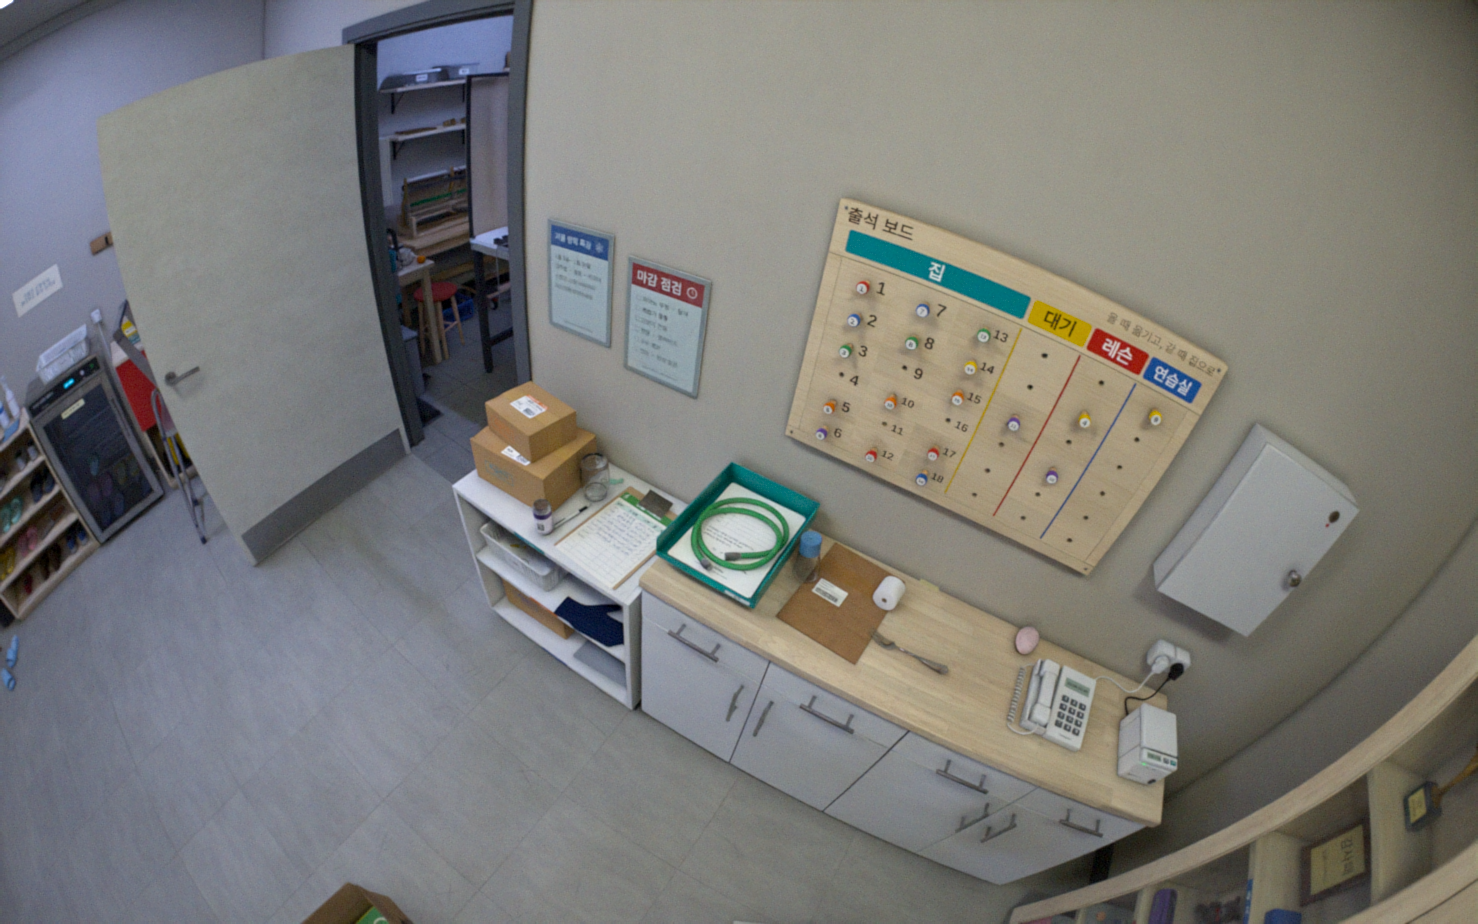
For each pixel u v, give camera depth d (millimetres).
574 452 1517
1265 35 396
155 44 971
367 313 2015
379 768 1414
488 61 3031
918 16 700
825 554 1380
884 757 1181
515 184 1305
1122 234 735
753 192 1038
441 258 3640
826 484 1346
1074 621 1172
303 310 1709
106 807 741
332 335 1891
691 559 1218
